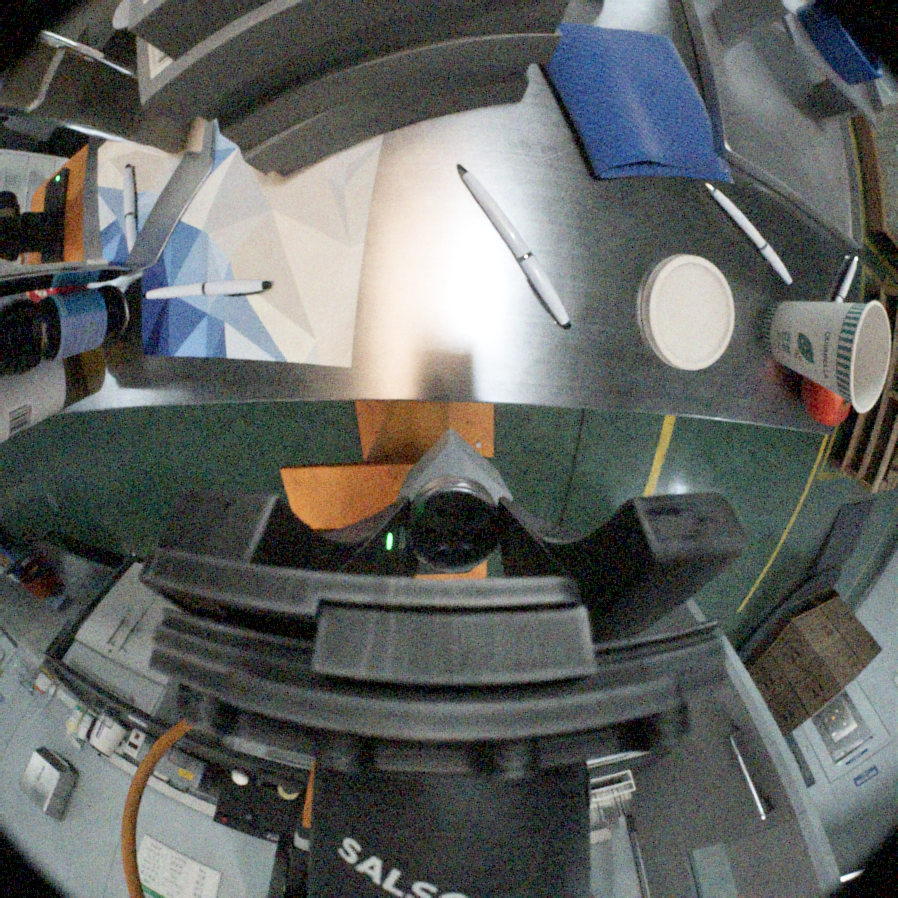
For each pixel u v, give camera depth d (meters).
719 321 0.210
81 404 0.237
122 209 0.114
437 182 0.182
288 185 0.176
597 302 0.217
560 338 0.229
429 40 0.079
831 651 1.194
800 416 0.251
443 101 0.139
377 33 0.068
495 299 0.218
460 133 0.165
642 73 0.121
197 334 0.219
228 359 0.230
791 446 1.148
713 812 0.424
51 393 0.155
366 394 0.246
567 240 0.199
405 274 0.210
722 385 0.241
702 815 0.454
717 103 0.116
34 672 0.783
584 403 0.250
